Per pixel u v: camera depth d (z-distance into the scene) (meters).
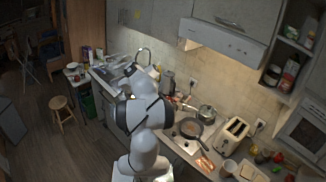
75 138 2.013
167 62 1.643
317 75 0.511
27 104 2.324
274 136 0.726
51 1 3.633
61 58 2.902
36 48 4.387
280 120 0.790
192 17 0.910
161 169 0.698
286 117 0.675
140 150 0.506
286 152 1.016
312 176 0.656
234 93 1.231
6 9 2.909
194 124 1.263
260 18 0.631
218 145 1.056
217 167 0.983
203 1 0.808
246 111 1.204
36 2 3.702
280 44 0.816
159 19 1.098
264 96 1.045
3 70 3.112
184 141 1.134
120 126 0.517
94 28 2.137
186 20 0.827
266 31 0.637
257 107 1.118
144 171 0.683
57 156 1.722
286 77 0.714
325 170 0.502
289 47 0.776
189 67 1.467
